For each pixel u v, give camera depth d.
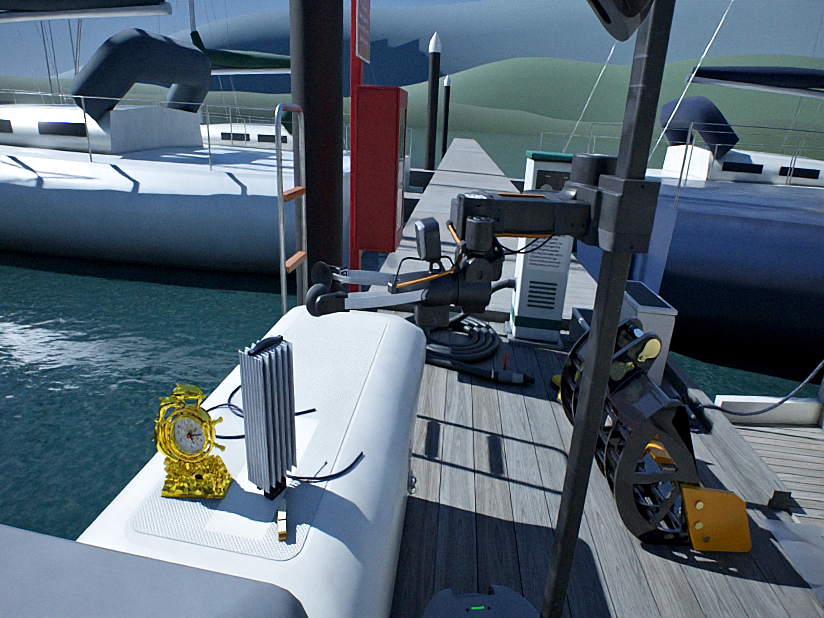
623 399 1.596
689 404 2.410
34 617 0.257
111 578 0.290
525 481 1.844
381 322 1.429
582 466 0.879
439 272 0.692
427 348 2.804
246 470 0.806
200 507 0.725
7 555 0.299
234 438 0.884
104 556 0.308
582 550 1.548
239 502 0.738
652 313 2.487
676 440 1.458
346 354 1.225
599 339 0.802
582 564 1.497
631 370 1.629
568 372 2.039
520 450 2.022
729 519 1.524
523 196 0.789
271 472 0.722
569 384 2.016
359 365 1.174
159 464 0.817
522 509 1.707
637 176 0.721
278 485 0.752
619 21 0.578
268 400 0.683
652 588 1.425
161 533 0.675
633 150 0.708
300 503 0.745
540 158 2.665
